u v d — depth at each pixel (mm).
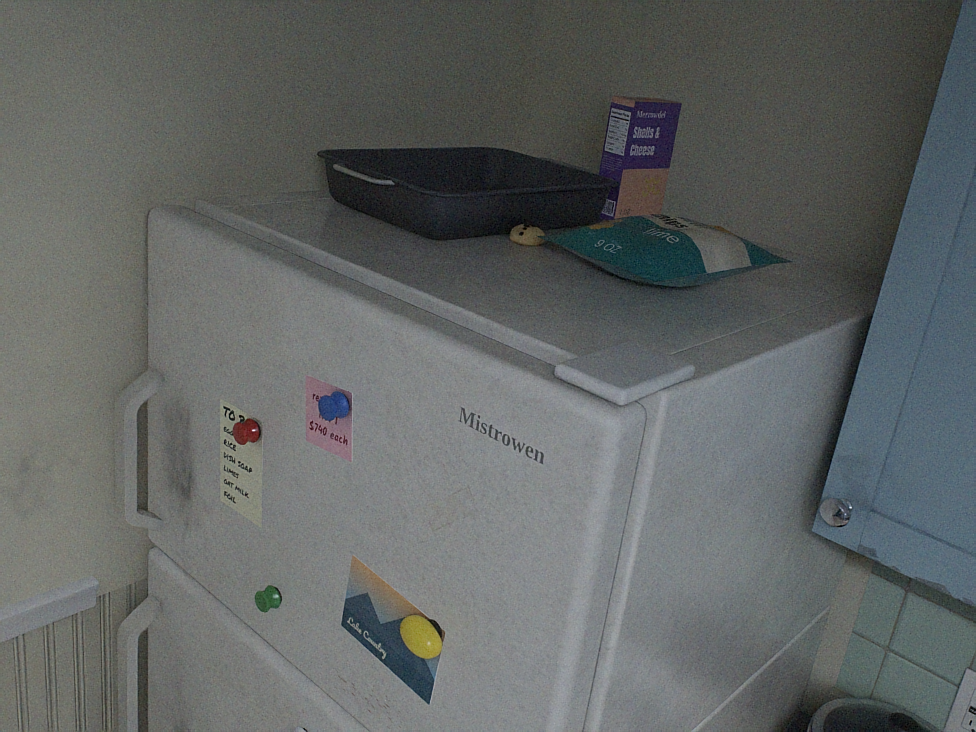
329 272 976
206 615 1222
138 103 1165
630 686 906
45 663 1333
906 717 1235
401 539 918
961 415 973
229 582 1165
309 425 987
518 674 839
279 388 1014
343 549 987
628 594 832
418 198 1113
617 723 913
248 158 1307
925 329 976
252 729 1193
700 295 1052
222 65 1232
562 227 1278
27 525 1242
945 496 999
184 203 1257
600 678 865
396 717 977
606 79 1557
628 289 1039
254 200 1219
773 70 1363
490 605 848
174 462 1207
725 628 1058
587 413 734
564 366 755
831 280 1194
